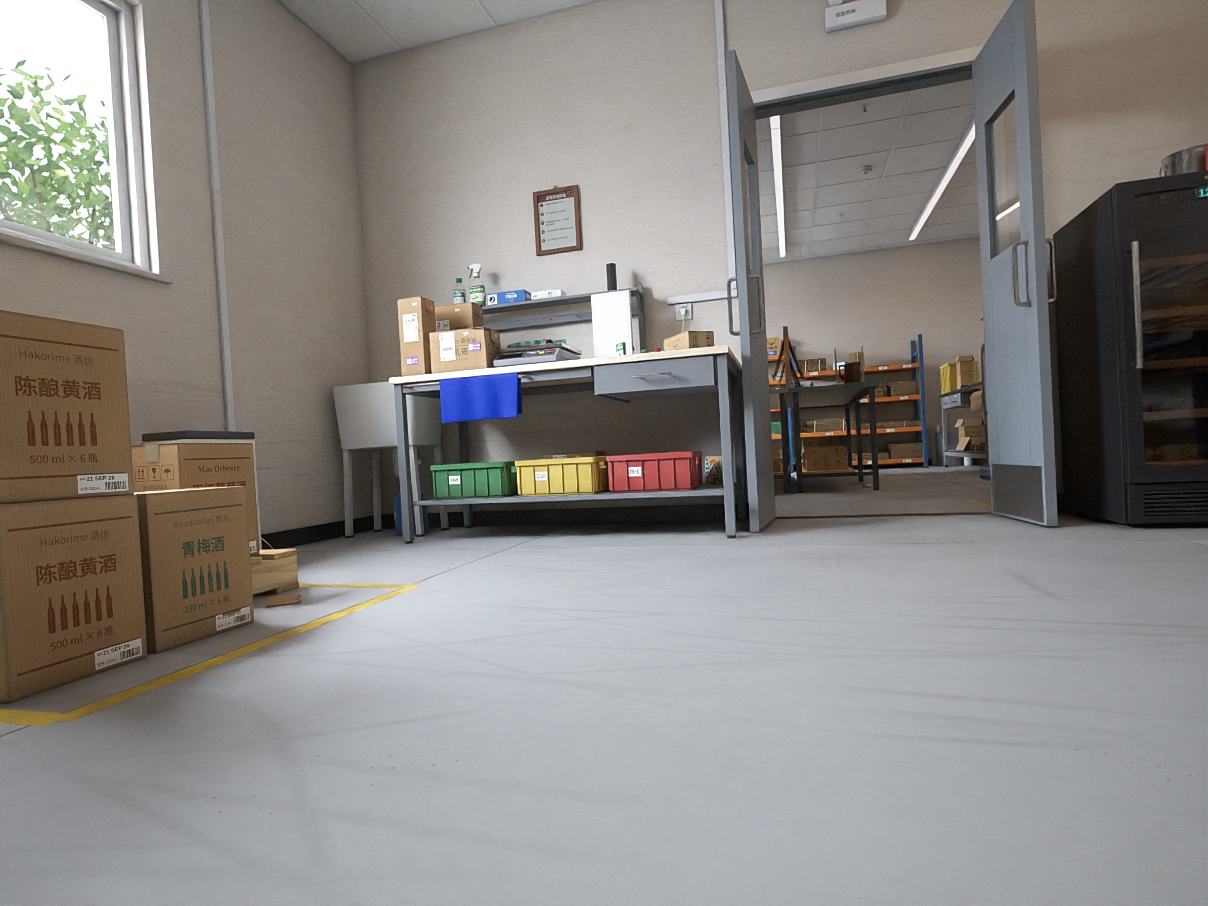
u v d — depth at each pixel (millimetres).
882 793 721
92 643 1320
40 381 1260
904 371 8507
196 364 2864
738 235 2878
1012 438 2845
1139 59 2909
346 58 3953
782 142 5375
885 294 8574
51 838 722
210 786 822
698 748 854
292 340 3425
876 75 3194
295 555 2173
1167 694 943
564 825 693
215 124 2997
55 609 1256
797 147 5481
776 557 2258
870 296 8625
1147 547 2071
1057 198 3011
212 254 2972
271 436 3256
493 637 1439
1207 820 641
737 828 670
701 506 3491
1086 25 2960
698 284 3473
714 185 3435
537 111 3691
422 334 3176
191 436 2453
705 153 3442
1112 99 2941
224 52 3091
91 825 745
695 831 669
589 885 594
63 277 2354
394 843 677
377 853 661
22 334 1236
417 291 3934
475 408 3005
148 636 1459
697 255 3470
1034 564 1904
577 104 3626
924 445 7998
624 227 3574
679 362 2811
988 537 2439
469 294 3841
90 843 708
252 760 890
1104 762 762
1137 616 1333
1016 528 2626
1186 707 897
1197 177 2321
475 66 3787
